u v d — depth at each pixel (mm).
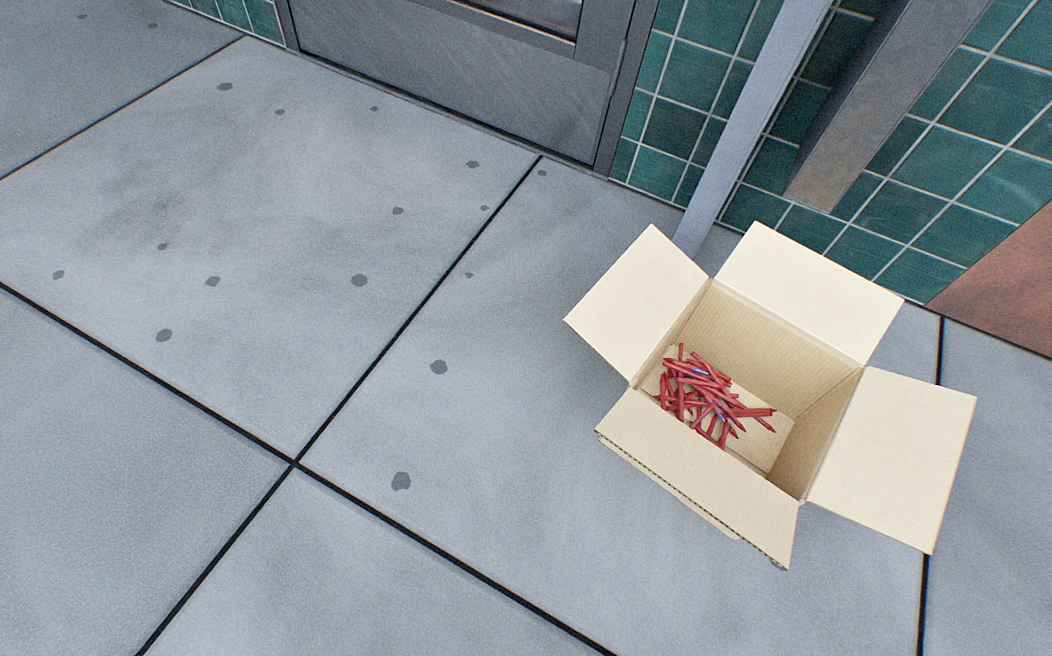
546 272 1068
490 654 697
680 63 976
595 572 762
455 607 724
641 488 835
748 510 596
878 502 618
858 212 1018
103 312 942
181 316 949
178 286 984
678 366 911
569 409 902
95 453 804
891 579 785
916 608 767
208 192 1122
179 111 1262
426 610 720
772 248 835
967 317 1061
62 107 1239
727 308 849
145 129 1218
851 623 748
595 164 1230
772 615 747
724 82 965
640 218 1174
